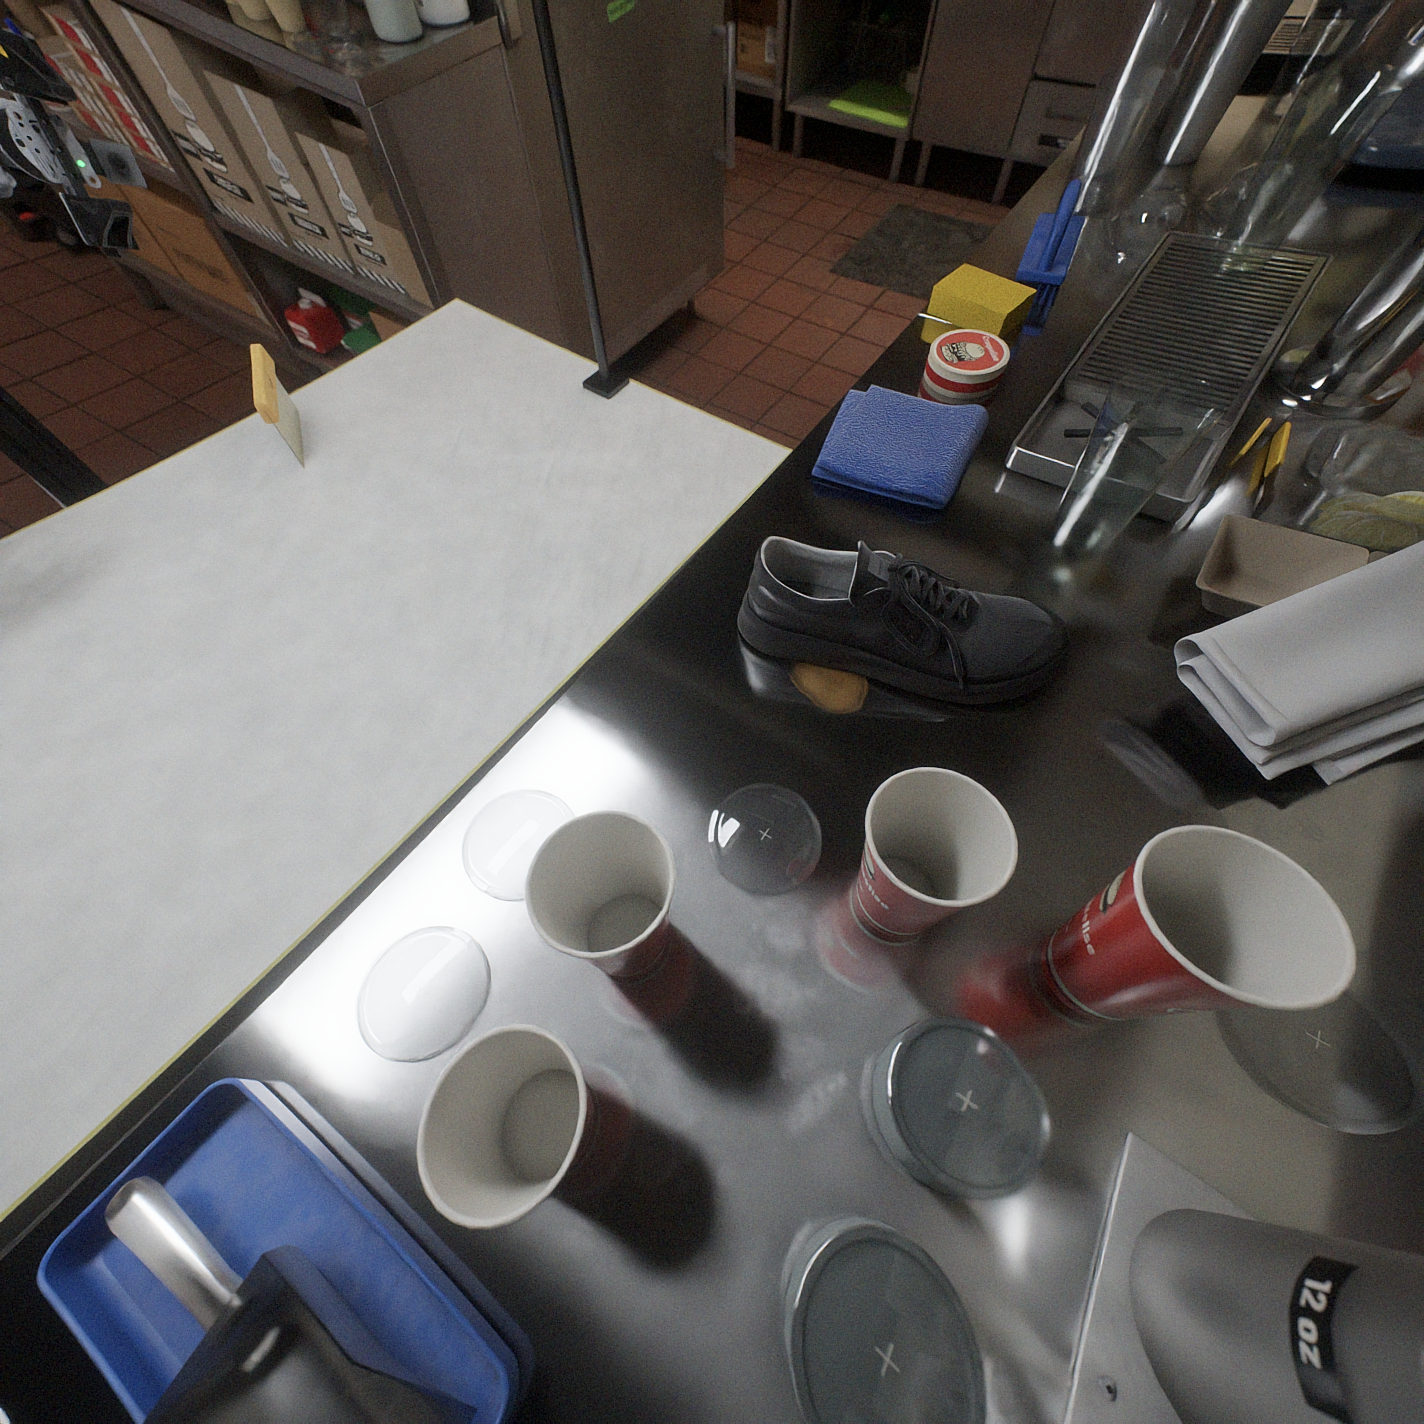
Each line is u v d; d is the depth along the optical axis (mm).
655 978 503
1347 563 654
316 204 1705
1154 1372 397
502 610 943
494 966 510
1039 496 765
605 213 1926
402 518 1042
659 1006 493
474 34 1470
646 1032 484
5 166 931
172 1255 403
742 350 2508
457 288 1656
